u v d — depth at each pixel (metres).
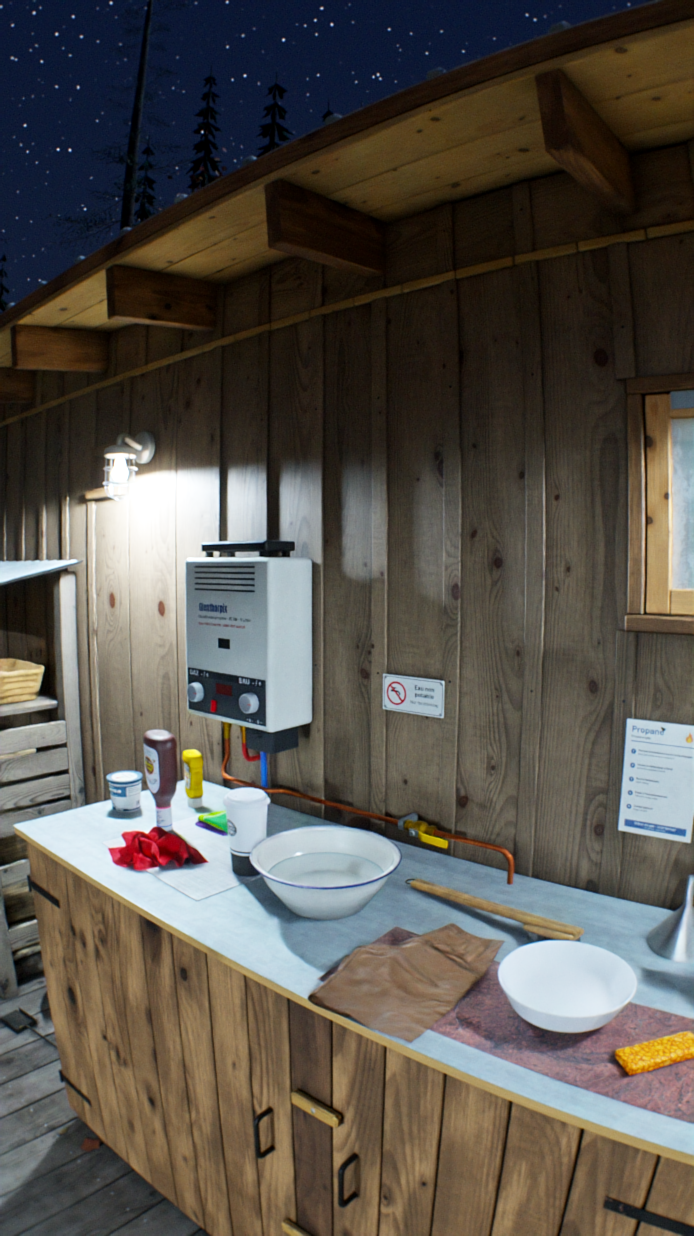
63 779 2.398
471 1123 0.793
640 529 1.178
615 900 1.218
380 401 1.532
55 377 2.507
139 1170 1.408
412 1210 0.862
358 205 1.401
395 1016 0.890
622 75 0.867
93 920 1.385
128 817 1.677
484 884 1.323
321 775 1.700
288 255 1.699
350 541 1.618
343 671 1.650
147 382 2.109
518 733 1.366
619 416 1.200
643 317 1.154
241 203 1.339
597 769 1.260
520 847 1.360
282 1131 1.039
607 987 0.907
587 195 1.194
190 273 1.761
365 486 1.582
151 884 1.311
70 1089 1.602
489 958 1.043
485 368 1.370
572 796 1.294
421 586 1.500
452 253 1.389
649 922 1.122
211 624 1.706
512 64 0.899
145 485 2.130
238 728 1.901
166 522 2.065
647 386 1.150
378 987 0.957
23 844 2.343
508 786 1.384
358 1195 0.932
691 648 1.140
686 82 0.865
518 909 1.211
